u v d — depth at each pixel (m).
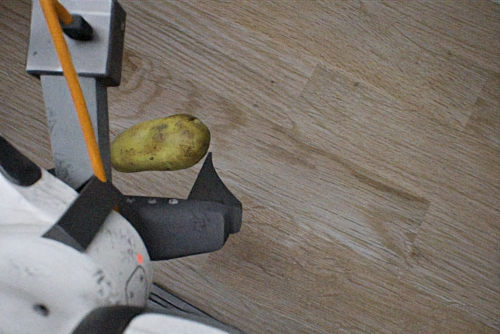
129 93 0.778
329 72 0.794
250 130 0.762
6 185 0.225
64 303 0.192
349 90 0.785
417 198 0.734
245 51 0.803
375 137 0.762
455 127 0.769
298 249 0.709
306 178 0.741
